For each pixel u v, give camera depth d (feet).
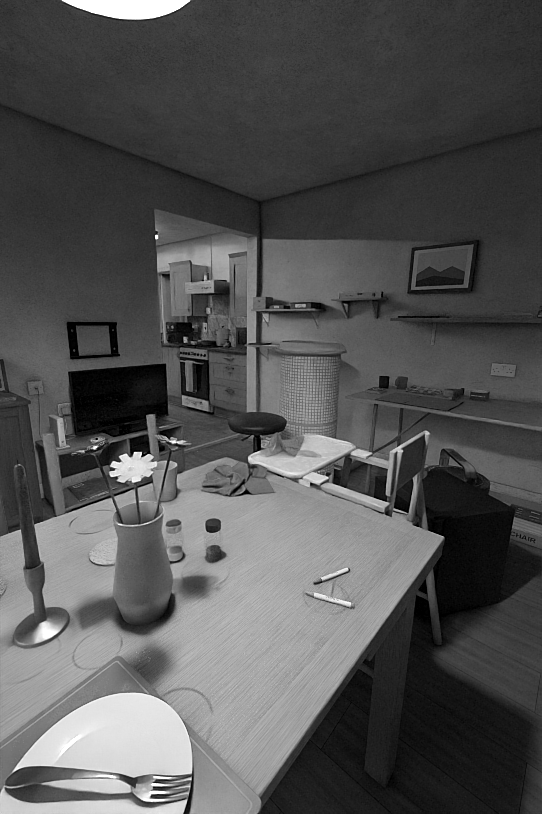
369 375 10.755
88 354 8.908
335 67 5.778
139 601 1.995
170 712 1.547
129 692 1.678
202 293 16.127
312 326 11.774
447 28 4.991
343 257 10.690
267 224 12.288
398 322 9.947
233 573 2.505
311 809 3.209
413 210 9.246
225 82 6.182
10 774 1.325
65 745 1.442
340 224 10.586
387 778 3.352
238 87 6.308
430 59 5.576
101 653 1.894
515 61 5.598
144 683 1.721
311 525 3.109
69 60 5.725
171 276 18.018
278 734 1.536
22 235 7.537
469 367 8.989
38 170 7.564
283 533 2.985
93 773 1.300
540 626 5.191
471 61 5.608
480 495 5.600
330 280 11.087
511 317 7.691
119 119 7.383
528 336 8.120
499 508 5.214
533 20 4.846
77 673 1.786
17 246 7.504
